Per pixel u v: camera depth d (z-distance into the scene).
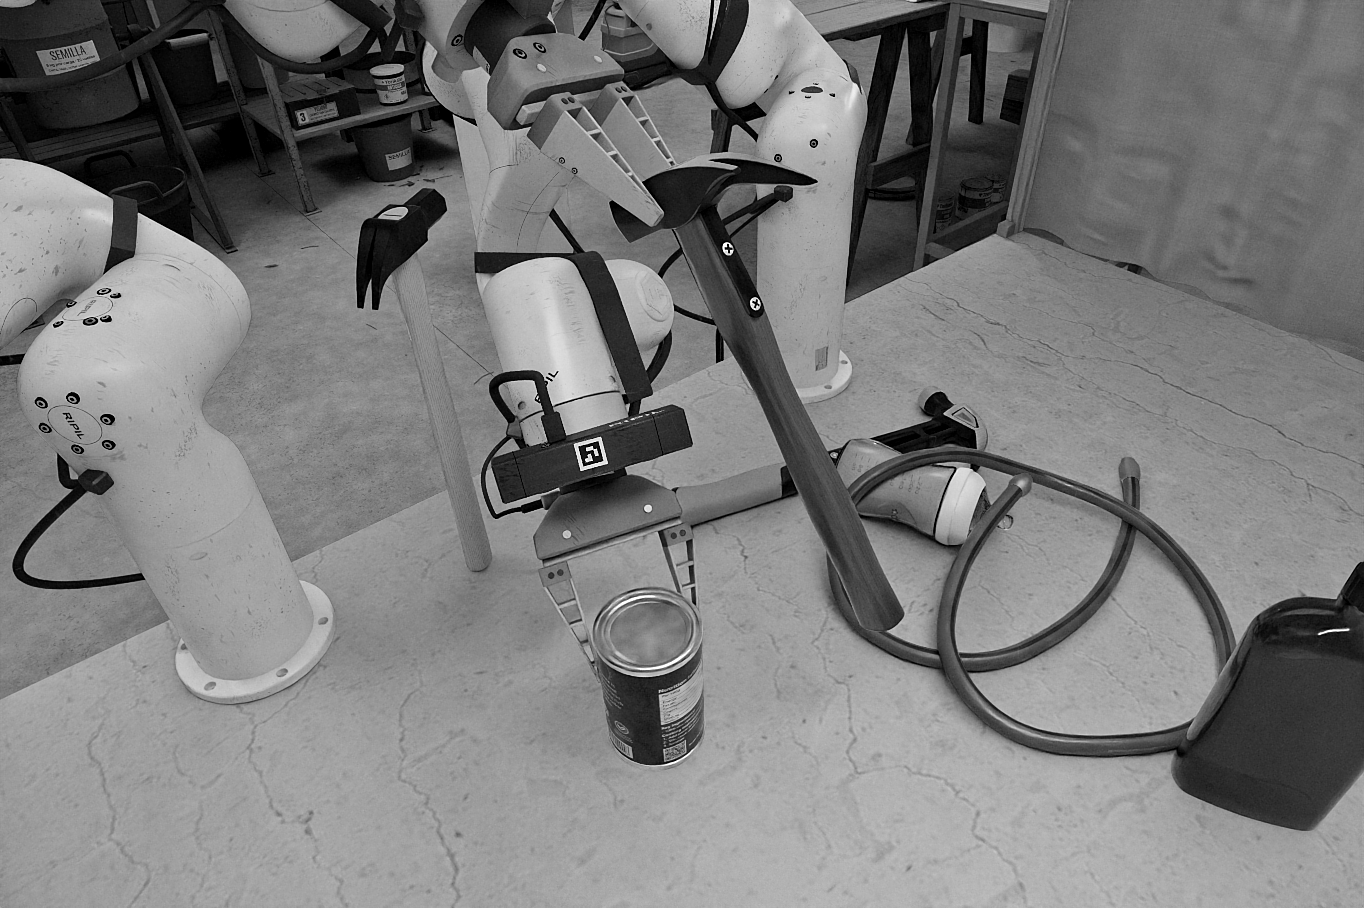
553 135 0.495
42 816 0.603
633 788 0.609
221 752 0.640
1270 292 1.056
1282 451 0.869
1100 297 1.120
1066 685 0.662
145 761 0.636
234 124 3.981
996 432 0.908
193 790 0.616
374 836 0.586
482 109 0.664
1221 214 1.070
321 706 0.670
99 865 0.574
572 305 0.596
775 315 0.918
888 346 1.044
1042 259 1.207
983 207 2.928
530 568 0.778
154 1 5.327
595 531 0.599
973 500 0.739
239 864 0.573
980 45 3.470
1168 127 1.074
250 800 0.609
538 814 0.596
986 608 0.724
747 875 0.558
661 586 0.756
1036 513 0.811
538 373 0.537
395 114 3.238
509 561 0.785
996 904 0.538
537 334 0.586
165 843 0.585
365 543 0.809
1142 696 0.652
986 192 2.895
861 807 0.592
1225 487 0.830
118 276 0.557
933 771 0.611
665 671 0.550
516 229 0.706
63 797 0.614
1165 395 0.949
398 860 0.573
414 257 0.597
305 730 0.653
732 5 0.755
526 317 0.587
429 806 0.602
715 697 0.665
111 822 0.598
